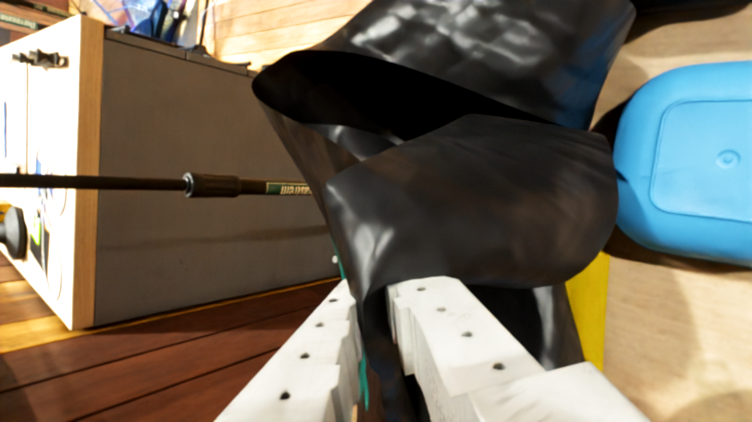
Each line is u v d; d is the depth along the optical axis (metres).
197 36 2.154
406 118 0.269
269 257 1.147
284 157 1.130
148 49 0.828
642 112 0.196
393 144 0.207
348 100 0.244
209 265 1.008
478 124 0.158
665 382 0.227
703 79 0.182
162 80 0.855
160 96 0.857
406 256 0.096
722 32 0.209
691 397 0.220
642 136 0.196
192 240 0.964
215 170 0.979
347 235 0.097
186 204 0.938
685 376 0.221
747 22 0.203
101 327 0.854
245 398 0.067
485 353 0.070
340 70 0.243
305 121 0.233
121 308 0.866
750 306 0.204
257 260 1.117
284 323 0.978
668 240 0.194
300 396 0.067
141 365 0.732
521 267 0.103
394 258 0.095
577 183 0.120
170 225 0.918
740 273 0.206
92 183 0.448
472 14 0.176
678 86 0.187
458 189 0.103
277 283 1.185
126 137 0.820
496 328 0.076
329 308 0.092
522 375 0.064
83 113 0.759
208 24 2.086
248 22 1.860
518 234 0.101
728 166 0.175
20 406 0.592
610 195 0.118
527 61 0.176
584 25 0.168
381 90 0.241
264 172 1.088
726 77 0.177
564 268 0.107
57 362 0.710
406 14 0.186
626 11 0.173
